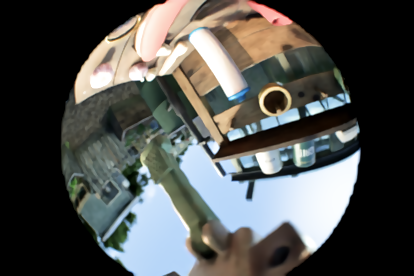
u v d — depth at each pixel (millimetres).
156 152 81
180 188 67
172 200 66
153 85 548
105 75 100
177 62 317
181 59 310
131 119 1541
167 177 73
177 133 7458
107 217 1928
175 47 202
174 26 130
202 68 326
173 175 72
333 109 192
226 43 241
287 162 473
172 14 59
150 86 551
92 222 1222
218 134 463
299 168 392
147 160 82
